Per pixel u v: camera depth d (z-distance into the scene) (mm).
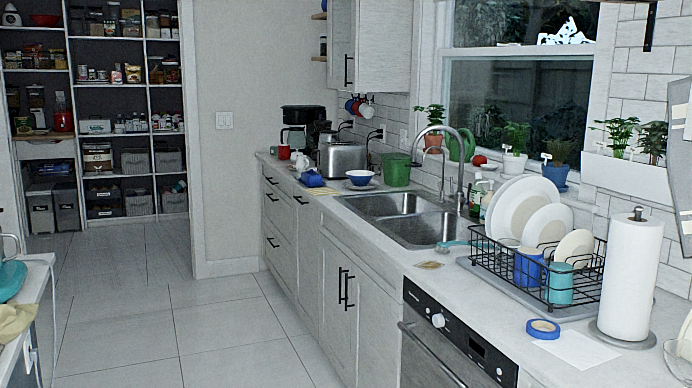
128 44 5130
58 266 4117
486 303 1467
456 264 1749
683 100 1221
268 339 3076
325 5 3586
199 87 3615
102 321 3263
